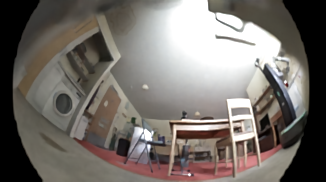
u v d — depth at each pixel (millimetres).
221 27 1425
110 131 2829
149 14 1519
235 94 2851
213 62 2139
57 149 232
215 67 2236
